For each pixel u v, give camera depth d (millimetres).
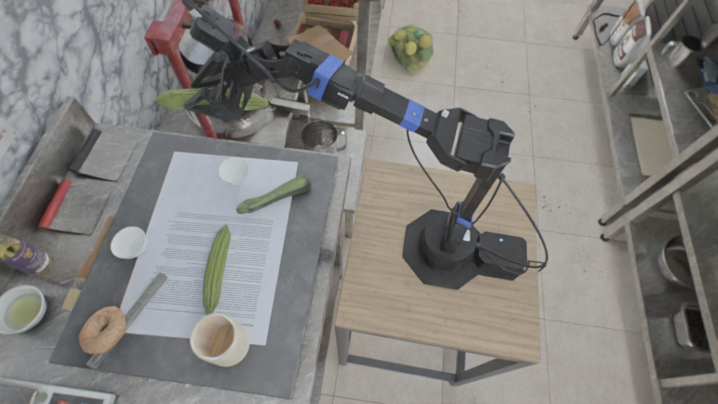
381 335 974
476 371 1292
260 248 885
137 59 1274
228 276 855
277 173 971
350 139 1801
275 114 1449
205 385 761
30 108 918
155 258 868
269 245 888
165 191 941
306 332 843
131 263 863
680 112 1617
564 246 1923
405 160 2118
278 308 828
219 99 626
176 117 1432
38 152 911
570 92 2356
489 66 2433
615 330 1754
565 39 2552
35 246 912
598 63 2177
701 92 1667
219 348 783
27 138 921
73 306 846
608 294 1824
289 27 2252
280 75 613
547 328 1750
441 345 948
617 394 1640
